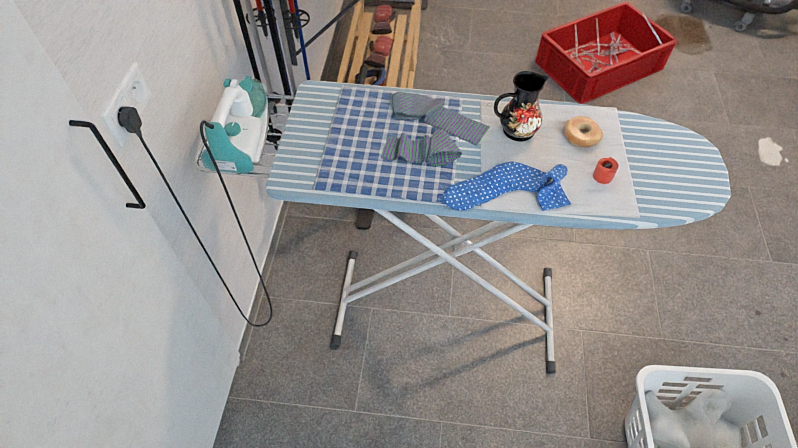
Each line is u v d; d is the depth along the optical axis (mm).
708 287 2045
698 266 2096
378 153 1266
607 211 1181
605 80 2568
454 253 1619
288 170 1237
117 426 1105
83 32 921
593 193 1209
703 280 2061
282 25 1531
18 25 757
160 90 1183
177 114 1268
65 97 863
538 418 1766
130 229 1083
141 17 1085
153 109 1162
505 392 1813
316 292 2014
